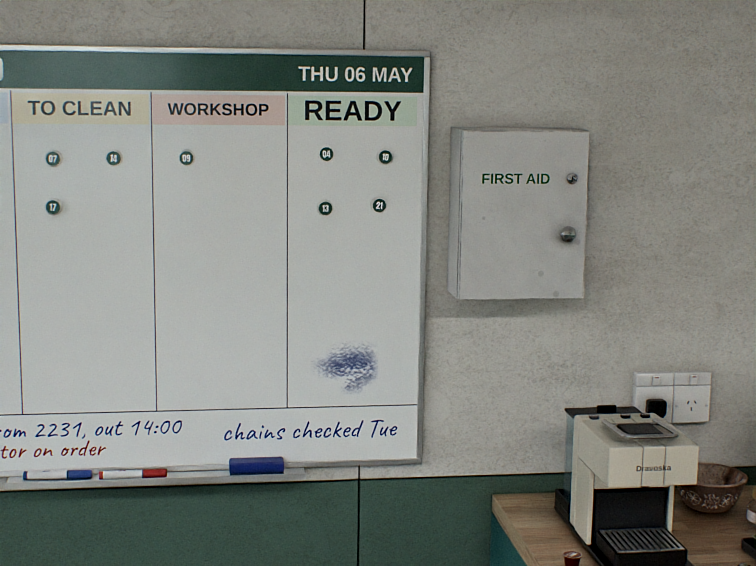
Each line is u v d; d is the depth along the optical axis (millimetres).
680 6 2595
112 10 2438
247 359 2581
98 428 2563
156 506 2623
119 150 2472
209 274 2540
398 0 2512
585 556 2382
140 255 2513
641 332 2708
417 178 2565
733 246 2703
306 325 2586
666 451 2276
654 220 2668
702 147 2655
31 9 2416
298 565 2691
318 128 2519
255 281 2555
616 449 2261
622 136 2626
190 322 2551
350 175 2545
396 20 2518
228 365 2578
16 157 2446
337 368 2611
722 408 2766
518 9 2549
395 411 2646
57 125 2447
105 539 2620
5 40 2419
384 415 2644
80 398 2547
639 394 2705
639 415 2473
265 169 2519
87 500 2600
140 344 2545
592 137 2617
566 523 2531
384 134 2540
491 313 2653
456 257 2525
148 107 2465
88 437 2563
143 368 2554
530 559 2405
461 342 2655
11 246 2475
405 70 2524
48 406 2540
